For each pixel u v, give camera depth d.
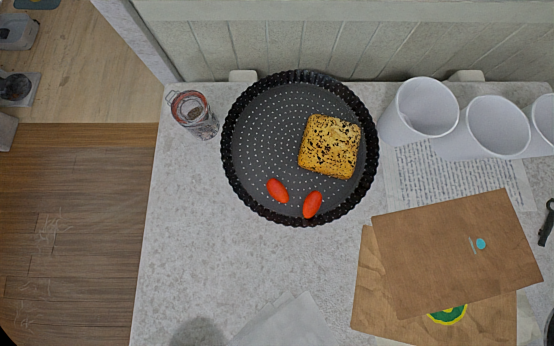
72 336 1.017
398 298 0.376
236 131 0.458
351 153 0.408
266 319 0.364
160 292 0.374
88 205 1.188
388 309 0.372
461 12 0.426
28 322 1.027
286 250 0.398
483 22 0.451
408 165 0.445
